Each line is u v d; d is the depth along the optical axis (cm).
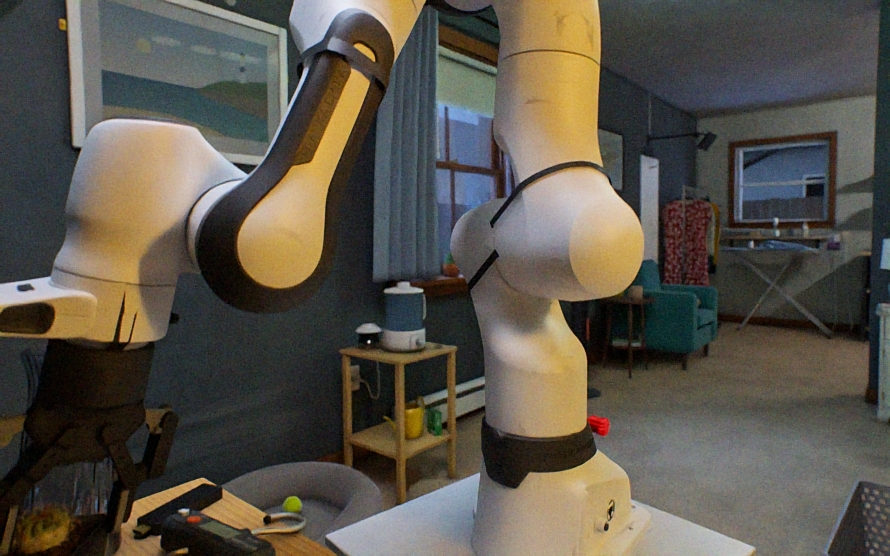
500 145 58.7
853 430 291.8
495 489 57.9
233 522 58.8
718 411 324.0
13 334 38.1
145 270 42.4
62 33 165.1
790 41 396.0
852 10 342.7
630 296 402.9
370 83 44.4
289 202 39.6
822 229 583.1
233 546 47.9
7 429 41.1
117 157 40.7
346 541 61.8
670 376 404.0
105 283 40.8
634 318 440.6
